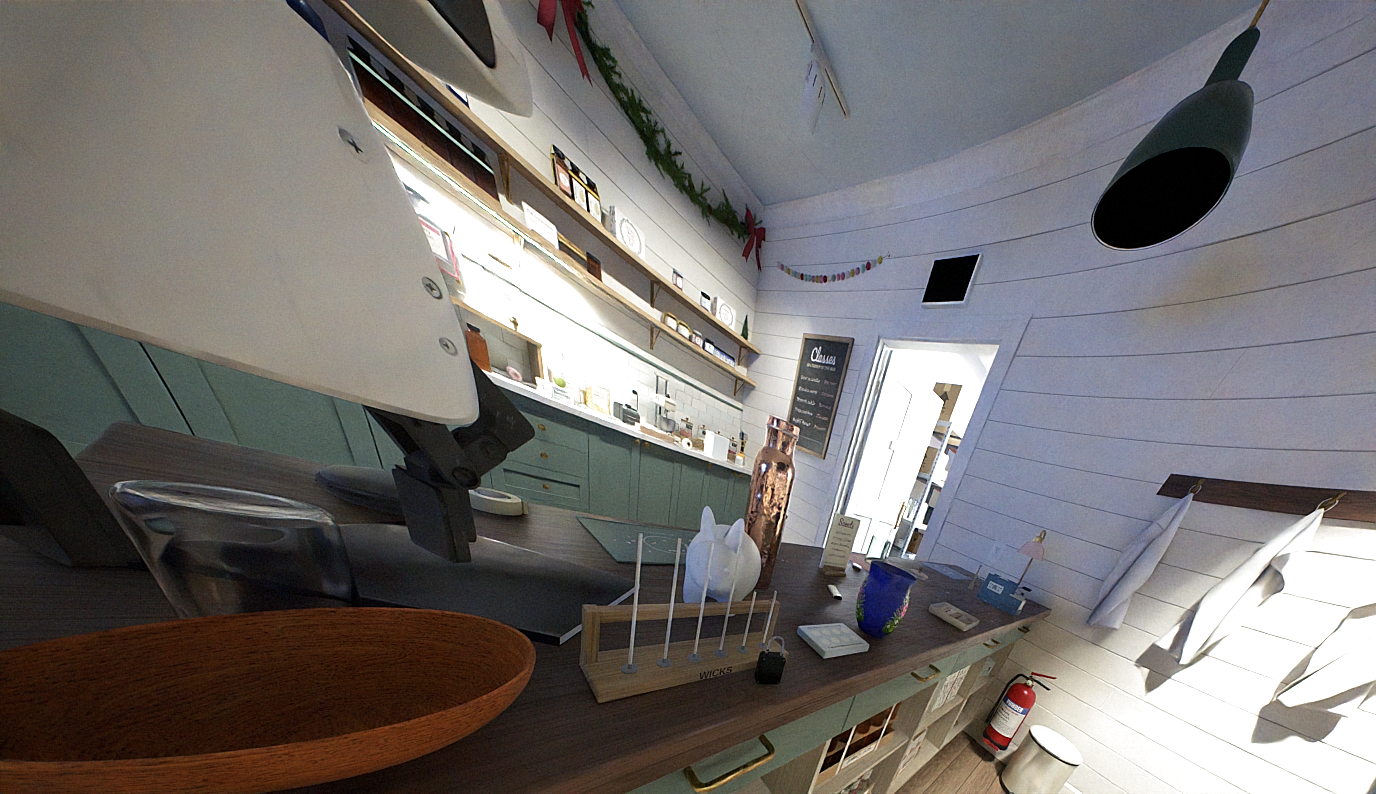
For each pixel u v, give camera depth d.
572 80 2.363
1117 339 1.704
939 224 2.196
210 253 0.145
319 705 0.229
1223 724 1.587
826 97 2.119
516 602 0.361
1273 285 1.469
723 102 2.466
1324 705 1.422
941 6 1.665
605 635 0.377
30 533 0.152
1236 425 1.511
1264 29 1.493
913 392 2.923
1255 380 1.486
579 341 2.668
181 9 0.138
